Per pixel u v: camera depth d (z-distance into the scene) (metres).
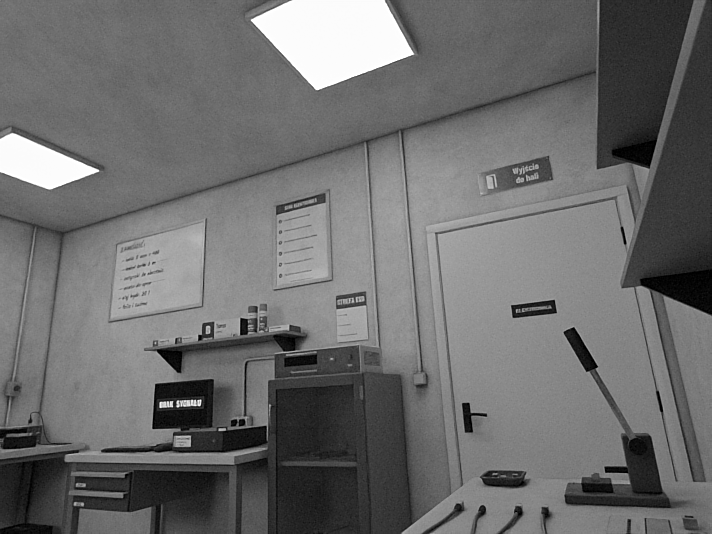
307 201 3.242
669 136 0.478
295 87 2.562
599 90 0.972
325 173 3.236
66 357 4.033
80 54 2.244
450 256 2.697
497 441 2.367
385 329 2.777
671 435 2.049
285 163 3.376
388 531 2.194
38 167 3.189
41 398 4.059
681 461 2.012
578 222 2.429
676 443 2.033
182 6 2.005
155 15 2.044
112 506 2.506
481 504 1.007
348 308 2.910
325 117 2.849
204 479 2.952
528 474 2.272
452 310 2.621
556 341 2.349
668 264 1.004
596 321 2.290
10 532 3.328
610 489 0.976
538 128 2.638
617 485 1.039
